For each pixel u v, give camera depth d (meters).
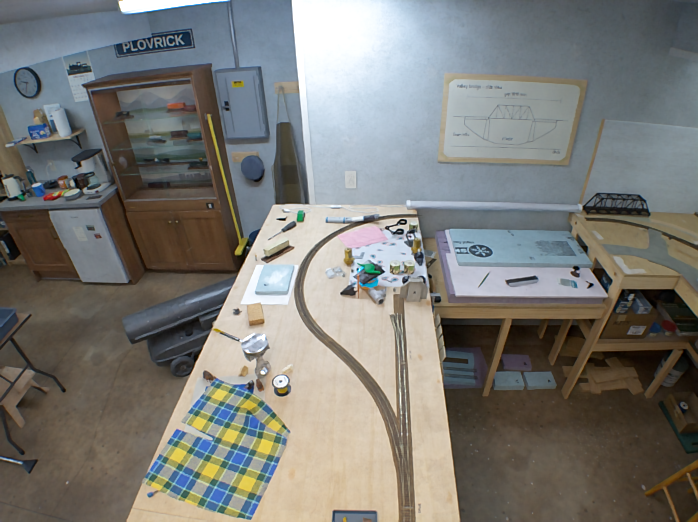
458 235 2.389
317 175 2.370
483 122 2.105
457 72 1.966
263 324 1.600
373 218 2.229
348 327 1.573
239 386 1.342
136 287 3.561
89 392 2.558
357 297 1.725
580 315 2.005
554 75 1.925
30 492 1.929
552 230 2.479
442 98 2.053
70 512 1.861
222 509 0.991
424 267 1.888
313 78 2.035
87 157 3.000
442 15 1.808
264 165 3.399
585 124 2.060
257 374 1.341
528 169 2.250
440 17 1.814
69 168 3.502
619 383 2.465
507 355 2.725
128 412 2.432
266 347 1.271
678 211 2.309
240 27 2.739
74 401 2.489
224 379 1.368
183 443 1.152
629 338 2.097
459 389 2.543
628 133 2.057
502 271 2.123
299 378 1.368
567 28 1.780
